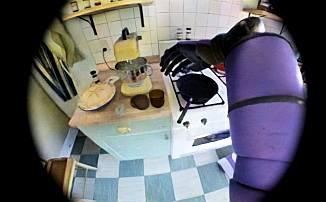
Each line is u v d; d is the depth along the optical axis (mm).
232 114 148
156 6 659
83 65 869
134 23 720
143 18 705
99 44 774
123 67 673
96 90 584
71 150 1207
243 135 120
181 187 950
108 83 663
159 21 740
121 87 665
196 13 725
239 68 150
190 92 640
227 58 190
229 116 160
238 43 161
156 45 875
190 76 728
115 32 738
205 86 680
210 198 846
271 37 122
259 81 118
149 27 761
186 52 363
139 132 677
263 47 124
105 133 633
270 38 122
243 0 655
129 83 599
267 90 107
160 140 829
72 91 985
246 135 116
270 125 95
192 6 684
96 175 1012
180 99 657
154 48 892
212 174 1021
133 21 708
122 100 623
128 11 651
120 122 544
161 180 1009
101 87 613
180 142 789
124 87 662
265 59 118
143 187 955
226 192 866
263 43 126
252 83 125
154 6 657
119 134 662
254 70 126
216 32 853
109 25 691
